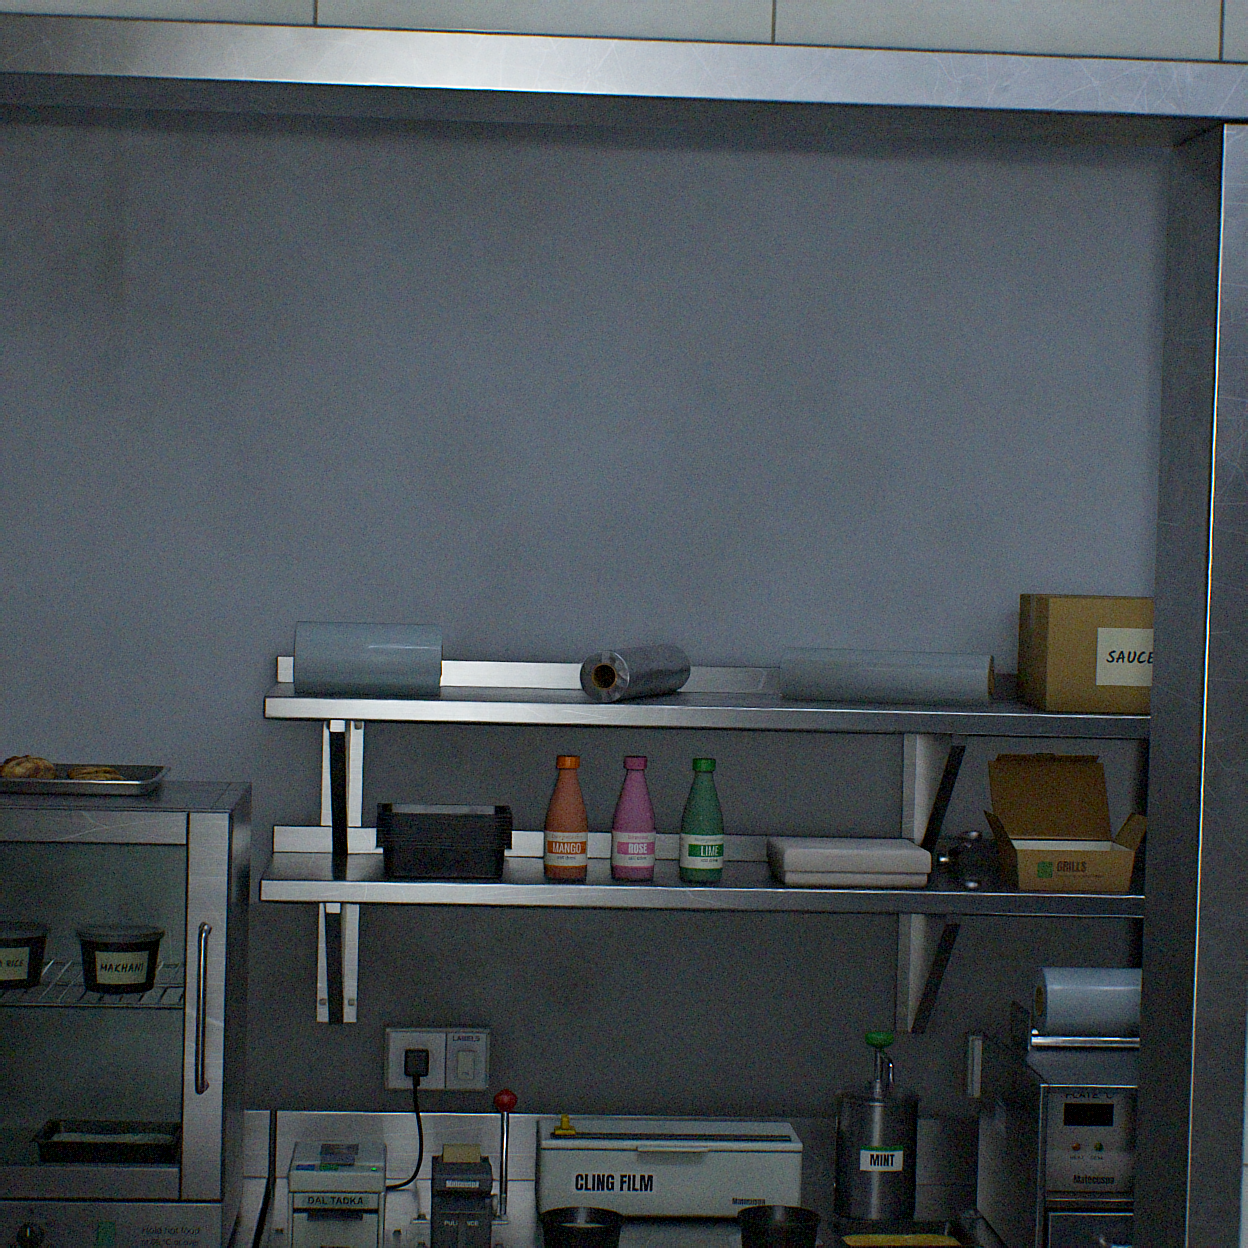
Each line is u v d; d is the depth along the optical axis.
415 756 4.176
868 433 4.205
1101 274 4.220
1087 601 3.933
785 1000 4.227
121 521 4.133
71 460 4.125
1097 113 1.866
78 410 4.123
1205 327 1.898
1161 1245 1.952
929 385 4.208
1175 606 1.957
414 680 3.870
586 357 4.171
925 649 4.223
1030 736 4.239
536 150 4.155
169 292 4.126
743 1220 3.675
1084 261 4.218
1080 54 1.871
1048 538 4.229
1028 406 4.220
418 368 4.155
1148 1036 2.001
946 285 4.205
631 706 3.864
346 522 4.156
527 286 4.162
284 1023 4.176
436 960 4.188
